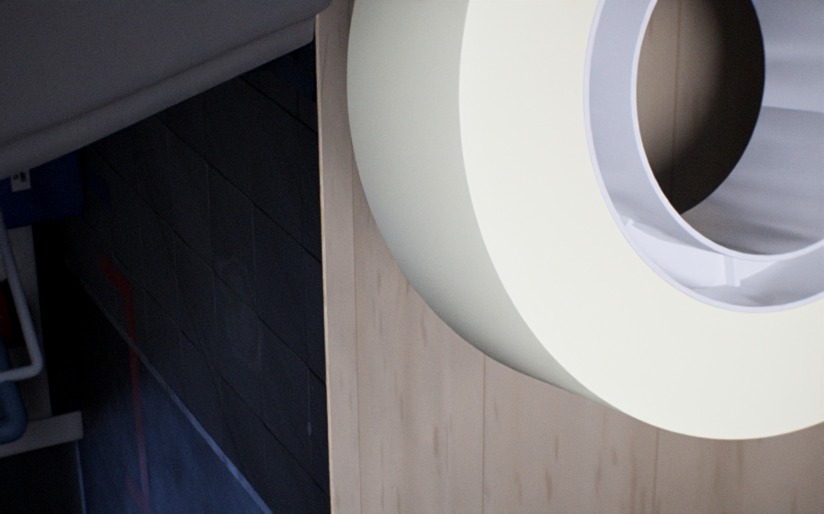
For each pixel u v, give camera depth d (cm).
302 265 274.3
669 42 19.8
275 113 272.0
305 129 262.4
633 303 13.3
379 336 28.8
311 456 287.8
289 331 285.1
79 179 380.3
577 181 12.9
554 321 13.0
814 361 14.1
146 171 338.6
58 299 413.3
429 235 13.5
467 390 26.3
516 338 13.4
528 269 12.9
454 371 26.6
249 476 318.5
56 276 410.9
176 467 360.2
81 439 431.9
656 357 13.5
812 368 14.1
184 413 346.7
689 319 13.5
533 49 12.6
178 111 314.1
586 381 13.2
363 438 30.3
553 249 12.9
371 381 29.5
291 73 218.3
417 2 13.1
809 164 15.0
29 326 195.9
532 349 13.3
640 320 13.4
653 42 20.1
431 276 14.0
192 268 324.3
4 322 391.0
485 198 12.6
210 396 329.8
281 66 220.8
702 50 19.3
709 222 15.2
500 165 12.6
